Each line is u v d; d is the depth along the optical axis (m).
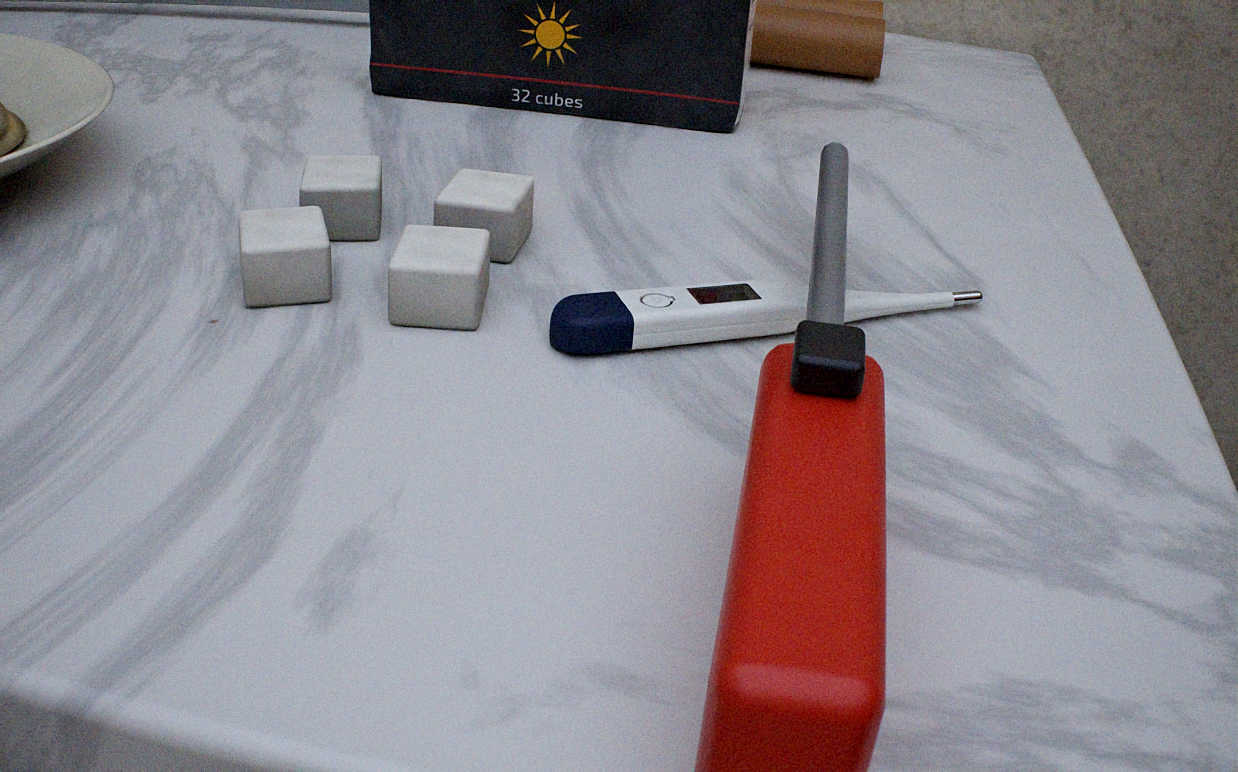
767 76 0.570
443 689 0.217
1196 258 0.703
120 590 0.231
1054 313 0.372
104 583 0.232
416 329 0.333
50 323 0.321
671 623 0.238
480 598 0.240
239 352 0.316
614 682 0.223
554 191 0.426
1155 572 0.260
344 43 0.575
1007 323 0.363
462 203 0.365
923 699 0.223
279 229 0.339
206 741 0.203
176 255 0.363
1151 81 0.662
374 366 0.315
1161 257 0.707
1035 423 0.313
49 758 0.213
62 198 0.397
